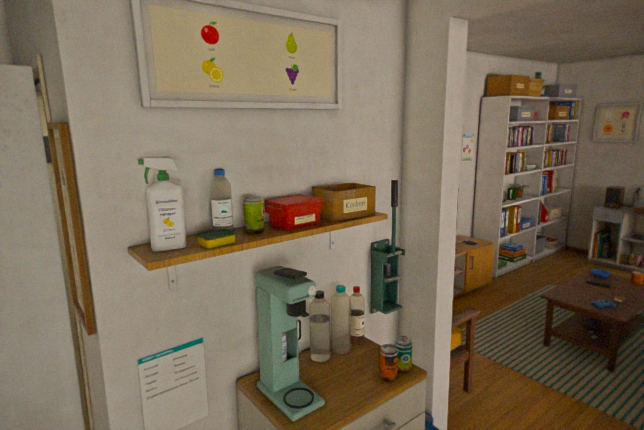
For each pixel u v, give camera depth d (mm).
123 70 1167
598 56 5165
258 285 1390
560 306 3296
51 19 1100
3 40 2142
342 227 1488
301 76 1512
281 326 1393
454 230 1881
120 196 1211
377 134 1803
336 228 1472
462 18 1672
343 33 1610
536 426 2555
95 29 1114
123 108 1181
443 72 1692
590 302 3222
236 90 1368
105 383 1267
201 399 1472
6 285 1393
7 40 2151
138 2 1146
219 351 1489
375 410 1413
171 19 1215
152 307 1317
